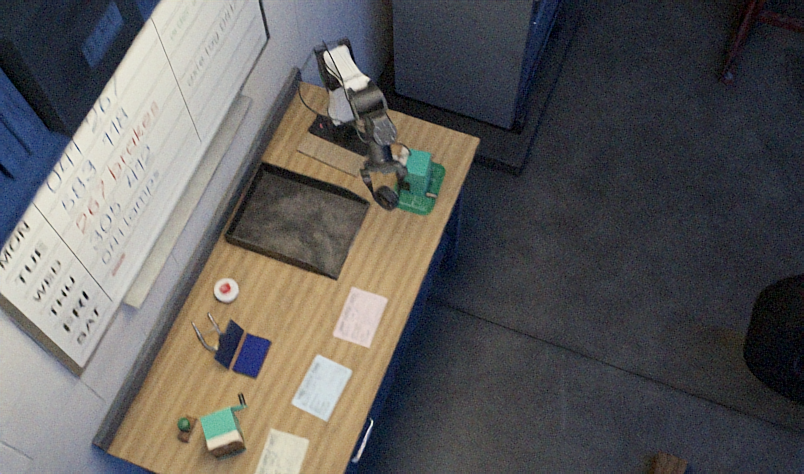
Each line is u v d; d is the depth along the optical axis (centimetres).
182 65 208.2
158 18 190.8
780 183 372.3
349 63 226.9
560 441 327.9
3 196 116.7
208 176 234.4
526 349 343.2
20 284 174.2
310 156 273.8
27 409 196.3
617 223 365.6
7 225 114.8
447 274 357.1
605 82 395.4
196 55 213.2
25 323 180.6
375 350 247.9
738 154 378.6
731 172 374.9
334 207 266.8
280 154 275.4
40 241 175.9
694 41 404.2
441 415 332.7
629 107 389.6
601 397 334.7
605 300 351.3
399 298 254.4
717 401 333.3
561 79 396.5
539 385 337.0
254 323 251.8
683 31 406.7
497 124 363.5
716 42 403.8
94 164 185.6
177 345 249.4
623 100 391.2
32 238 172.9
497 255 360.3
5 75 107.2
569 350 342.9
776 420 329.9
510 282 355.2
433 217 265.3
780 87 392.8
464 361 341.5
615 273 356.1
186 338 250.3
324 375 244.8
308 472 233.8
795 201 368.6
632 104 390.3
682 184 372.9
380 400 302.9
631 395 334.8
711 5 412.8
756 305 310.3
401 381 338.5
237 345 247.0
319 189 269.5
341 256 259.9
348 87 219.4
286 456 235.5
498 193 372.4
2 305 170.8
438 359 342.0
